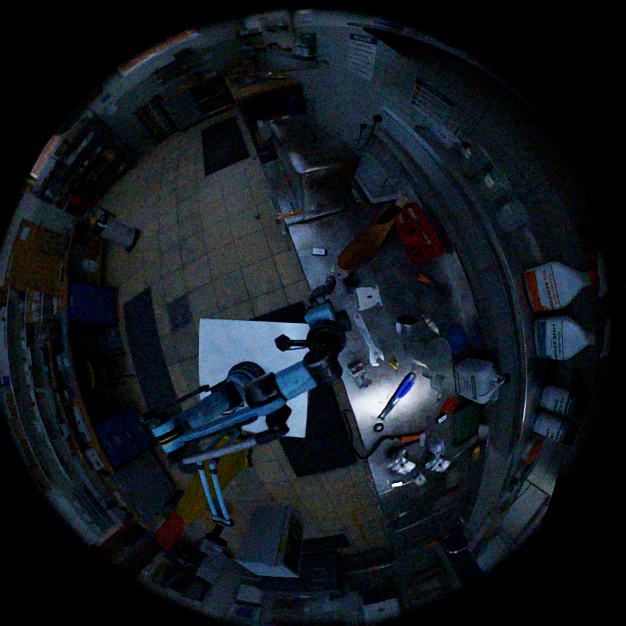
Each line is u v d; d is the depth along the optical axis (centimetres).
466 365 57.6
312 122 42.8
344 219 70.2
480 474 52.5
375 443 65.4
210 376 76.2
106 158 126.5
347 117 73.7
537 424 19.0
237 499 153.3
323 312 34.6
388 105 42.2
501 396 45.2
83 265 138.2
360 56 22.2
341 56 28.3
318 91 74.1
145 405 164.9
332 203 62.2
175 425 29.4
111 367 171.1
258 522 122.7
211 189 170.6
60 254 99.2
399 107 38.5
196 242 167.9
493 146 18.3
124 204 184.2
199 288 165.1
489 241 39.8
